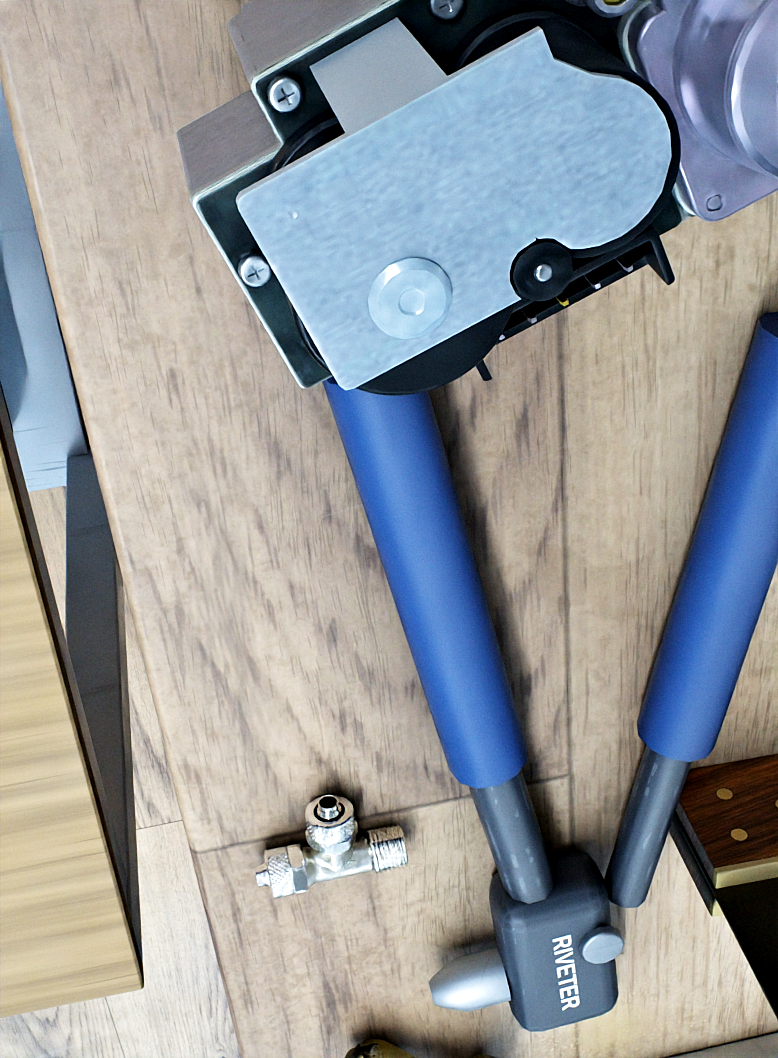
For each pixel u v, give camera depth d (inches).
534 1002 17.04
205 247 12.00
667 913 18.06
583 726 15.95
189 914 64.52
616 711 15.92
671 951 18.51
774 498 13.53
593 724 15.97
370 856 15.83
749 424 13.30
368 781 15.78
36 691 23.65
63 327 12.20
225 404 12.86
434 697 14.34
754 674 16.02
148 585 13.78
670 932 18.28
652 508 14.44
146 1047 69.04
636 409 13.74
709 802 16.18
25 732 24.08
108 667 34.86
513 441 13.67
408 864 16.64
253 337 12.54
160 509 13.33
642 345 13.36
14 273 40.43
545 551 14.48
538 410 13.53
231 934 16.72
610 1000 17.34
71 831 25.51
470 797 16.23
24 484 23.43
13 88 11.00
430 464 12.67
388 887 16.80
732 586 14.08
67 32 10.84
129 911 28.18
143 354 12.43
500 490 13.96
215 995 67.91
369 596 14.37
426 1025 18.37
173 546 13.59
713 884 15.45
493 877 16.81
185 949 65.75
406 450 12.46
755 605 14.29
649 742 15.37
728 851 15.54
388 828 16.04
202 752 15.08
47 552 52.54
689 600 14.44
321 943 17.11
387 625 14.62
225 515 13.51
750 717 16.39
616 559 14.72
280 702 14.91
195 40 11.06
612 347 13.31
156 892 63.35
